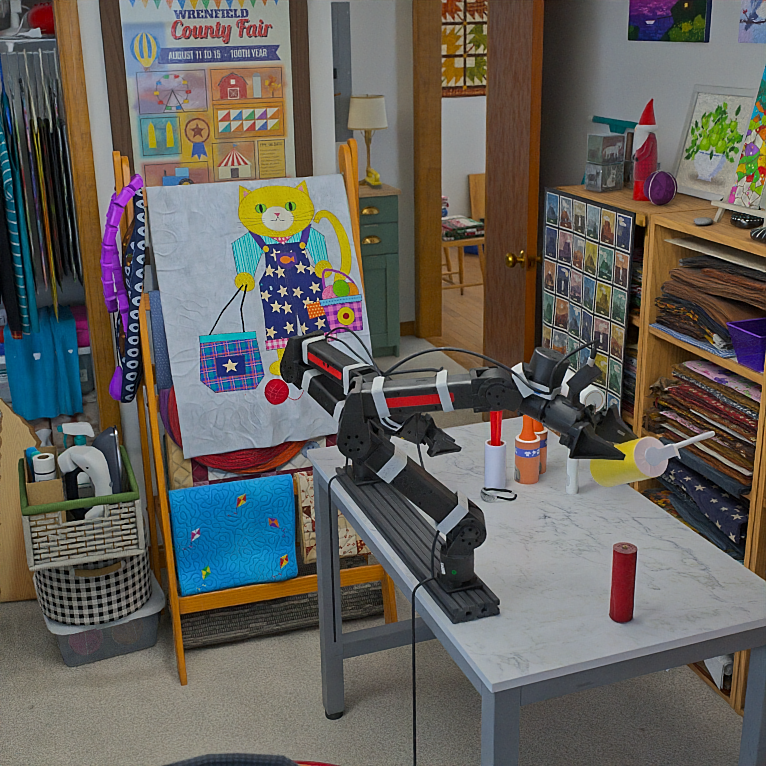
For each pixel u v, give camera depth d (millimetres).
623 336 3045
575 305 3285
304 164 3308
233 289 2967
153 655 3088
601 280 3117
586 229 3170
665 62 3317
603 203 3058
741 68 2982
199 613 3078
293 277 3016
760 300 2503
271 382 2995
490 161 4265
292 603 3142
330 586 2662
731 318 2632
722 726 2733
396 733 2732
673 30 3227
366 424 1776
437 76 5621
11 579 3377
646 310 2956
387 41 5578
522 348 3769
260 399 2978
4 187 3157
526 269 3647
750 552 2648
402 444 2611
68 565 2791
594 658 1732
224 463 3013
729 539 2740
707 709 2801
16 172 3186
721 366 2795
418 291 5978
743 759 1994
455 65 8704
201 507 2962
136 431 3418
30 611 3332
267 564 3031
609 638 1787
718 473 2703
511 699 1710
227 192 2956
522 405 1785
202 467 3012
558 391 1776
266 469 3061
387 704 2848
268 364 2995
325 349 2352
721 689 2832
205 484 3031
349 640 2739
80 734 2753
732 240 2562
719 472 2708
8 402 3644
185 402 2929
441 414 4903
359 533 2290
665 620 1836
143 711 2839
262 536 3041
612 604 1827
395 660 3041
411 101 5718
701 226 2702
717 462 2717
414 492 1832
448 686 2919
